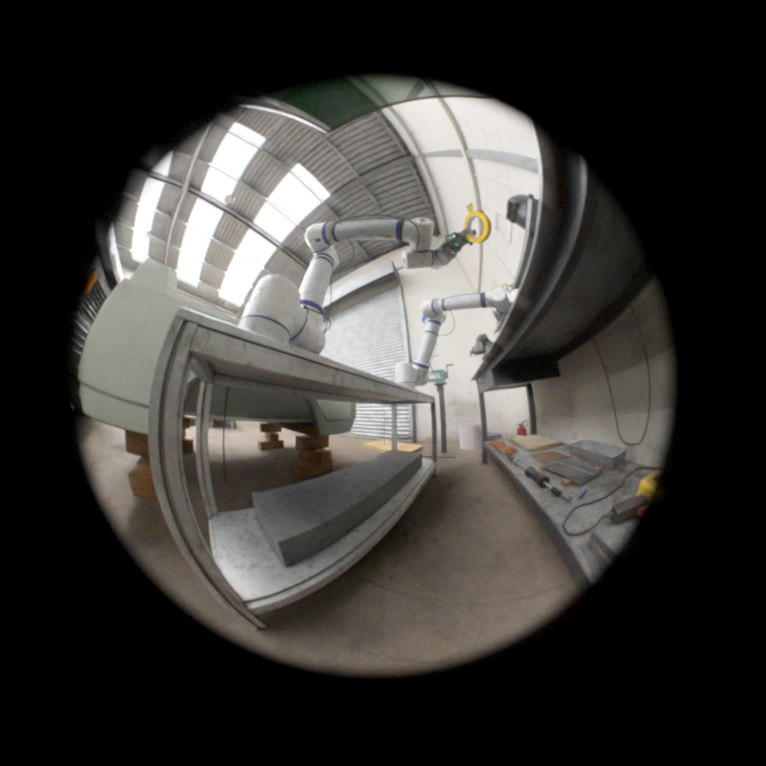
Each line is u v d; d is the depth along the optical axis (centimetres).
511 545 16.7
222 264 317.0
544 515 12.4
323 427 88.7
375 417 267.4
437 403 222.9
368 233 47.3
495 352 61.4
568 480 15.4
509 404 157.6
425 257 52.4
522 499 37.8
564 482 16.1
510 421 153.2
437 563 21.9
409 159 89.7
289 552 15.6
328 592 11.8
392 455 88.6
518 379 65.3
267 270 435.5
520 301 26.5
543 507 14.7
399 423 241.8
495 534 25.7
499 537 23.3
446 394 218.5
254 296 29.0
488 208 61.3
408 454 89.1
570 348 37.1
